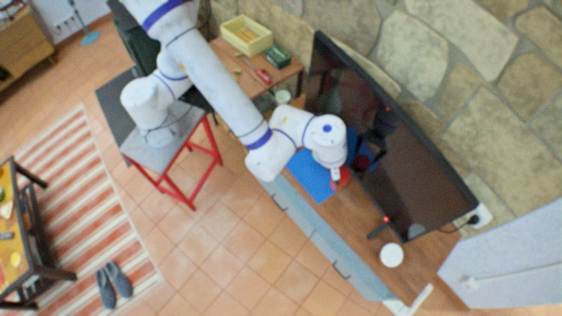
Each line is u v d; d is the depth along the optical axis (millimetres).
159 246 1484
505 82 541
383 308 1307
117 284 1287
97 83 2191
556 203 531
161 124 1078
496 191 732
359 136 878
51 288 1274
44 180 1671
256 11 1322
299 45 1219
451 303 1284
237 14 1507
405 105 926
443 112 784
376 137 791
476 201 527
